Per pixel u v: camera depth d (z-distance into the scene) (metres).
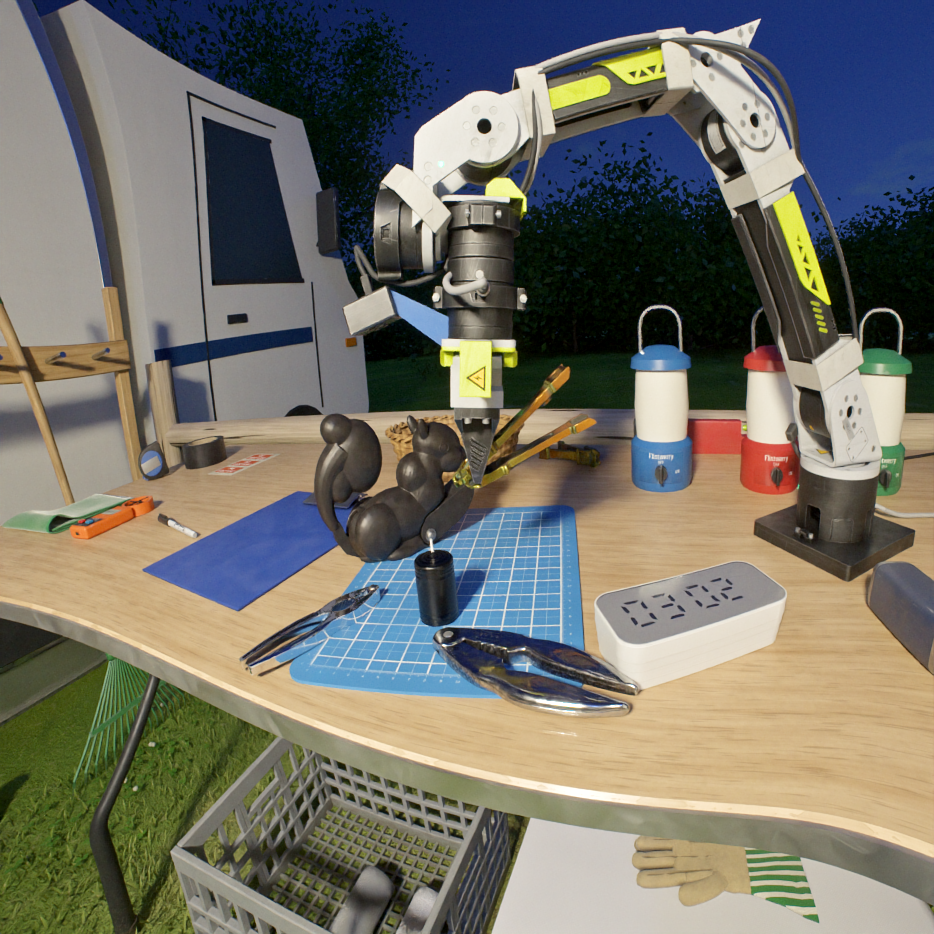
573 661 0.344
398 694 0.345
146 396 1.888
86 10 1.546
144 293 1.768
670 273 11.366
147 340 1.812
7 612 0.493
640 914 0.560
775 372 0.608
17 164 1.399
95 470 1.629
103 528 0.690
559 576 0.491
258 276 2.422
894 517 0.513
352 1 21.719
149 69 1.715
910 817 0.203
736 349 13.400
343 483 0.515
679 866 0.591
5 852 1.020
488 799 0.271
